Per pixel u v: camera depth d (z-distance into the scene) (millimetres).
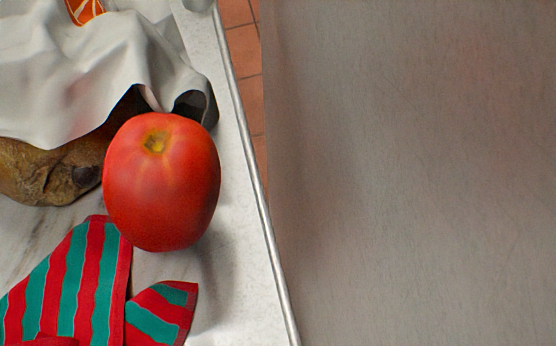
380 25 319
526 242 216
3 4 417
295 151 583
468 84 238
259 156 1622
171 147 387
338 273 493
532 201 208
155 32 453
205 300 404
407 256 333
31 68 400
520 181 213
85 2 445
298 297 696
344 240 458
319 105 467
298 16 488
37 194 430
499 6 209
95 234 424
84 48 418
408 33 286
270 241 422
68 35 420
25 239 431
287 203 670
